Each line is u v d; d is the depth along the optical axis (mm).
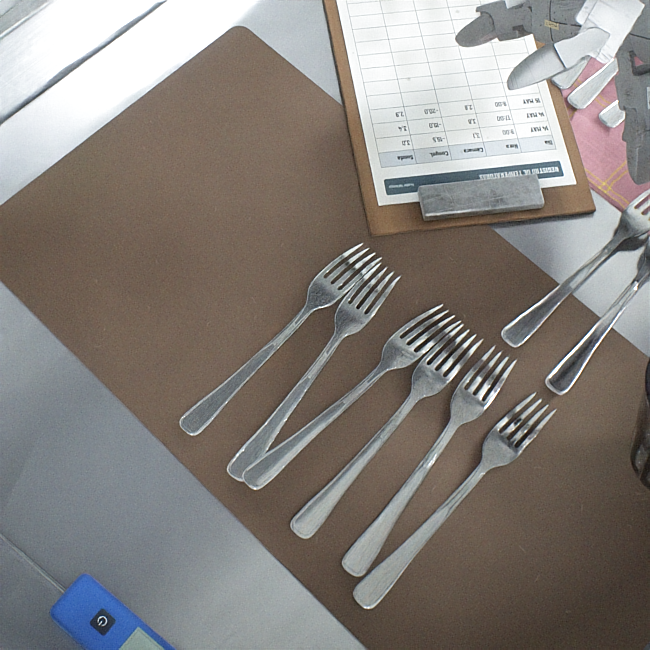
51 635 867
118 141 1057
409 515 909
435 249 1013
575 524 908
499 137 1061
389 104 1074
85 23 1069
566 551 898
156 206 1028
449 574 889
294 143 1059
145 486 918
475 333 979
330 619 875
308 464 926
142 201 1030
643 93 890
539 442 937
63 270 998
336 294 979
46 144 1058
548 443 937
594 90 1089
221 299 989
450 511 908
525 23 925
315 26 1122
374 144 1054
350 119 1067
